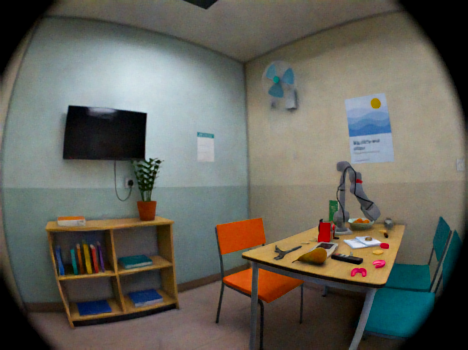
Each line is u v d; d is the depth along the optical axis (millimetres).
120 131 1671
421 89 1155
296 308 1638
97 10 1337
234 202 2561
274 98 2403
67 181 1427
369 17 1389
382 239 1088
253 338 1100
